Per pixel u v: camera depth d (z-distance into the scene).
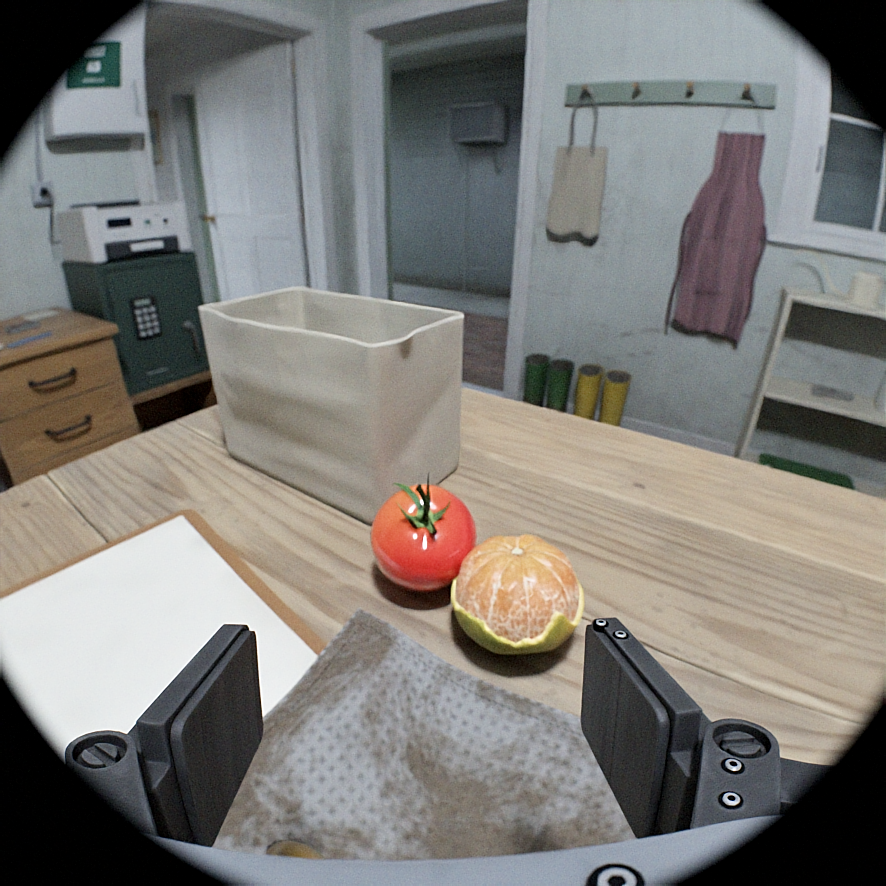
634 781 0.076
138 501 0.369
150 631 0.249
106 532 0.331
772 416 1.912
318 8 2.226
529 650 0.224
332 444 0.340
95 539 0.322
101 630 0.245
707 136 1.666
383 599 0.288
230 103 2.691
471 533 0.278
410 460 0.352
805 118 1.442
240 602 0.275
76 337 1.252
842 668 0.231
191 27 2.845
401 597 0.290
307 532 0.344
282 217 2.813
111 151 1.653
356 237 2.821
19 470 1.204
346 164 2.658
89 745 0.059
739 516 0.369
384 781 0.188
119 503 0.365
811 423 1.829
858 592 0.285
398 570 0.263
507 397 2.630
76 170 1.562
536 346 2.425
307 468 0.370
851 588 0.289
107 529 0.334
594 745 0.097
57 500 0.362
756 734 0.065
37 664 0.215
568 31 1.775
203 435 0.481
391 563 0.265
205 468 0.420
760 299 1.781
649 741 0.073
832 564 0.313
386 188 2.772
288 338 0.319
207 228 3.849
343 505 0.361
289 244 2.866
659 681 0.078
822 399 1.617
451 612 0.280
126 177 1.739
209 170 3.006
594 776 0.189
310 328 0.475
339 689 0.224
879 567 0.305
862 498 0.390
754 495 0.397
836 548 0.328
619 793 0.082
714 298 1.827
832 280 1.607
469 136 4.846
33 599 0.258
